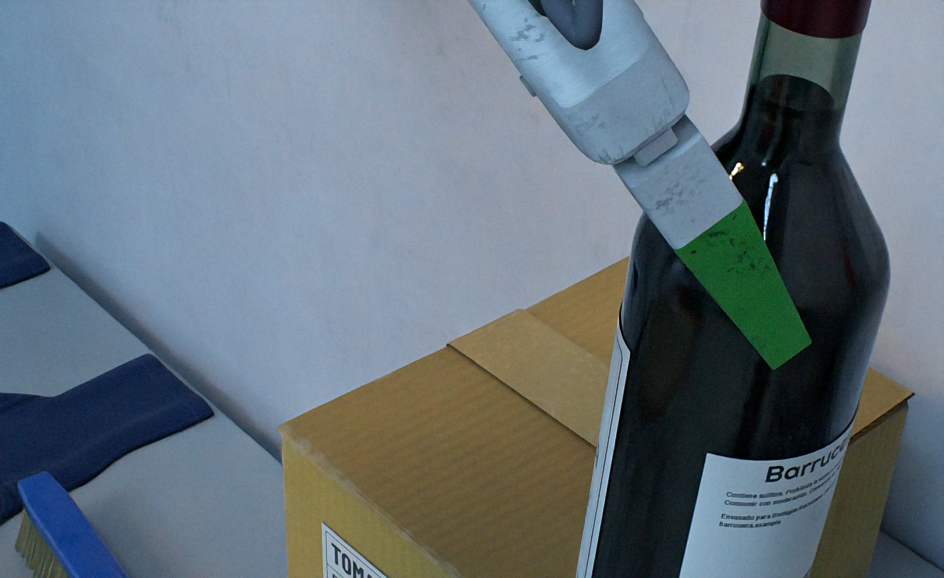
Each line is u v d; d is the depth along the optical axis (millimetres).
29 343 1475
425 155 1087
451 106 1045
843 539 776
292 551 751
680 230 355
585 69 330
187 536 1267
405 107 1085
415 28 1046
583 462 706
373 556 691
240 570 1238
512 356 768
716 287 378
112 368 1448
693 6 850
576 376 756
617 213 956
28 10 1507
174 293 1469
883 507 792
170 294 1476
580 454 711
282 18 1165
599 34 301
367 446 708
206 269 1401
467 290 1104
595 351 776
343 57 1122
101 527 1271
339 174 1179
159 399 1402
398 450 706
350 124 1144
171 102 1344
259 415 1421
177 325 1488
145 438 1358
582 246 992
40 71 1533
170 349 1519
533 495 686
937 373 807
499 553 654
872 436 745
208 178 1339
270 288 1322
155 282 1493
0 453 1332
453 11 1009
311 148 1196
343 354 1267
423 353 1176
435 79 1048
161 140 1382
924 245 785
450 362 764
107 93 1434
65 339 1482
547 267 1027
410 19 1046
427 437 715
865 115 786
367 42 1093
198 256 1404
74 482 1307
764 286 388
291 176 1233
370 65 1100
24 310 1519
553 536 664
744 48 832
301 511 728
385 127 1112
